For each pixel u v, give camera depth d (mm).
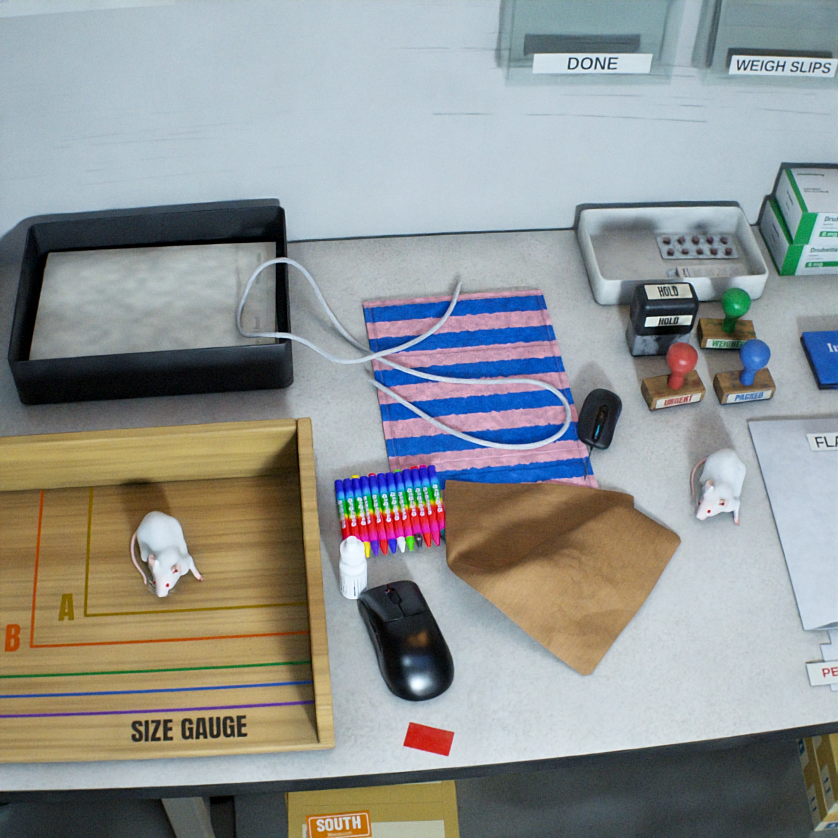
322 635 1023
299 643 1097
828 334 1359
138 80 1237
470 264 1422
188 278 1341
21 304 1283
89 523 1165
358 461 1242
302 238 1440
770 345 1364
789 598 1160
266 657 1087
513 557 1169
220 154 1329
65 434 1141
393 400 1287
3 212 1349
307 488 1115
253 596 1125
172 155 1321
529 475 1234
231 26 1201
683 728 1072
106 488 1192
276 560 1150
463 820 1556
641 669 1109
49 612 1103
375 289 1391
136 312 1308
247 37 1214
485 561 1160
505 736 1063
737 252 1450
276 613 1115
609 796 1582
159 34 1197
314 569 1062
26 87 1222
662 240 1456
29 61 1197
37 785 1011
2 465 1150
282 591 1130
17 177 1313
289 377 1283
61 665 1070
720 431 1284
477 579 1113
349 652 1109
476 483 1223
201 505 1184
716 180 1435
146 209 1376
